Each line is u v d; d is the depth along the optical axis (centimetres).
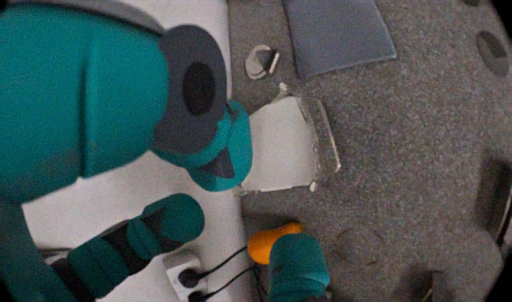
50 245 9.0
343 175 19.9
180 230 6.3
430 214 10.0
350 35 15.5
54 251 9.3
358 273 16.7
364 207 17.4
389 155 14.9
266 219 31.8
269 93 28.6
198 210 7.3
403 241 12.4
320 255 5.6
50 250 8.6
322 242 22.2
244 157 5.1
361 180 17.9
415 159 12.3
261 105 30.4
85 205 16.2
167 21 25.5
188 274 22.5
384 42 12.4
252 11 29.2
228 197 36.0
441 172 9.4
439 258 7.1
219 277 32.6
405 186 13.2
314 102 18.2
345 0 14.3
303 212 25.1
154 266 22.9
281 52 25.5
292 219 26.8
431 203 10.1
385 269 13.5
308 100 17.1
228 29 36.6
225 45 36.0
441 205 8.9
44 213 9.8
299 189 25.5
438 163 9.8
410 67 11.3
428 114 10.5
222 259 33.8
